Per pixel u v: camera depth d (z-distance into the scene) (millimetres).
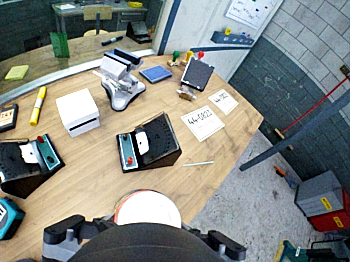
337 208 1048
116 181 303
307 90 1392
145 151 314
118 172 316
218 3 608
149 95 488
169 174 355
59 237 57
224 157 442
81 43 553
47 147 264
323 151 1478
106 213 257
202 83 567
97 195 271
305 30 1085
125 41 666
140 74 533
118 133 372
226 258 74
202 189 358
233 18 795
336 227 1084
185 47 772
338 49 904
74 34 1912
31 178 198
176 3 467
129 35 689
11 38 1128
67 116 278
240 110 625
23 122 281
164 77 556
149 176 336
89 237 95
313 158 1631
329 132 1339
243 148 493
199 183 366
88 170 293
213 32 823
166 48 675
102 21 2100
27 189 197
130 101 440
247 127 572
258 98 1967
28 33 1291
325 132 1384
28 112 301
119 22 1816
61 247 54
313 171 1683
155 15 2485
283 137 1842
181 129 449
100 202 265
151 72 541
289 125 1717
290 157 1931
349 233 1288
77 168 285
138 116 424
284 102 1697
